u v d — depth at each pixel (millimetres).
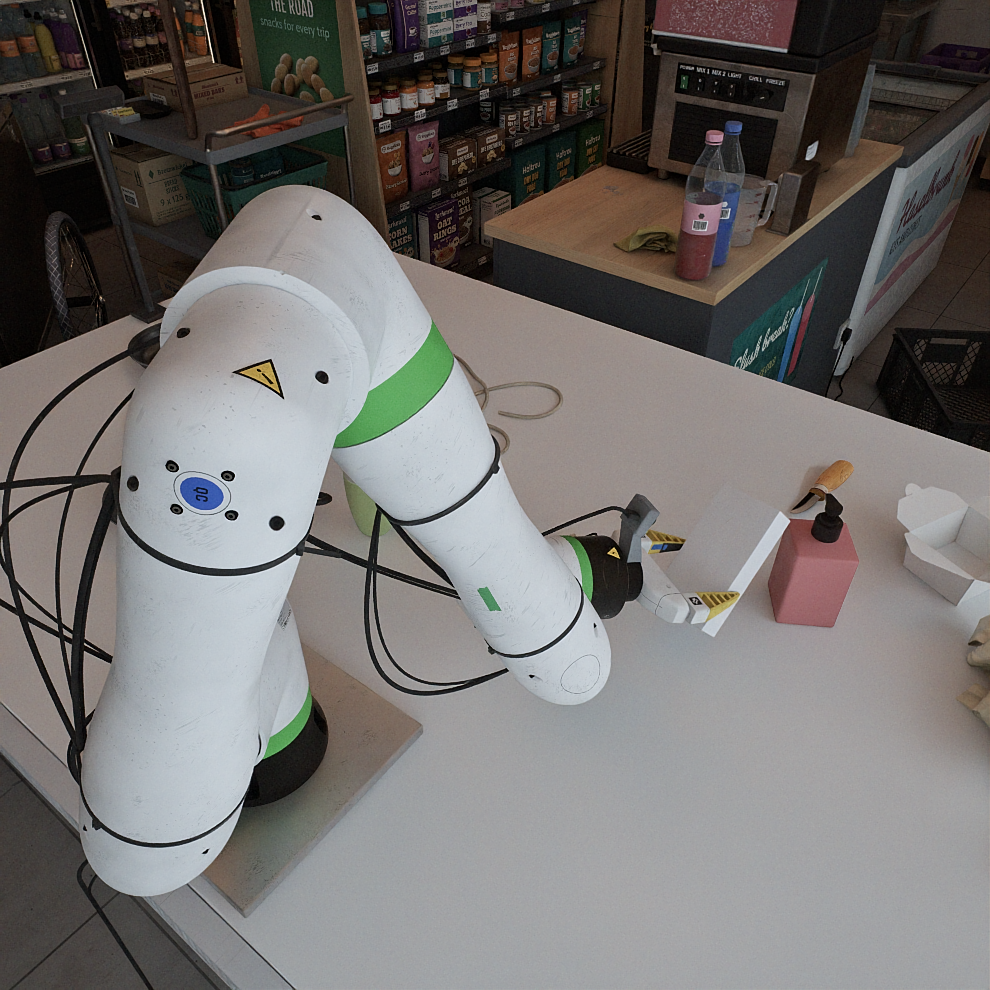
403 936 795
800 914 815
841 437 1450
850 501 1313
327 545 812
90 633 1088
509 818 890
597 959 781
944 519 1193
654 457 1400
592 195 2143
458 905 818
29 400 1522
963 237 4249
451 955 782
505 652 752
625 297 1858
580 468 1375
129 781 554
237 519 408
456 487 627
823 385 2940
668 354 1674
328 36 2839
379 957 781
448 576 722
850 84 2087
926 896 830
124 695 521
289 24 2923
